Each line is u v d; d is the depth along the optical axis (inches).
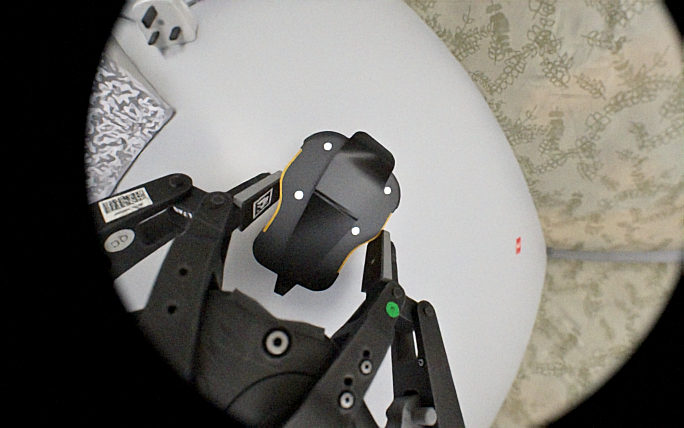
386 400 2.45
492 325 6.63
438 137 8.01
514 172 13.72
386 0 10.49
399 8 11.13
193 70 2.68
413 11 12.57
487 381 4.86
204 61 2.92
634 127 5.05
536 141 12.60
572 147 10.05
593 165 8.99
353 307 3.68
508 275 8.88
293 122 4.43
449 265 6.11
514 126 13.56
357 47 6.83
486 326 6.32
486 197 9.20
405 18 10.88
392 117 6.69
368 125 5.92
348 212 2.90
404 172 6.21
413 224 5.75
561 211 13.67
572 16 5.18
